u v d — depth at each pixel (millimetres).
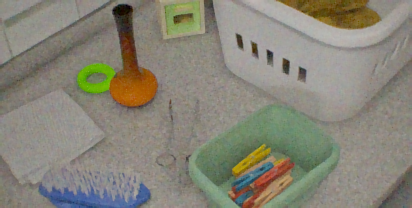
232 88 1202
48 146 1103
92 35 1311
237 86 1205
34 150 1099
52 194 975
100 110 1173
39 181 1067
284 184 993
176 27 1287
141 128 1141
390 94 1182
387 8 1346
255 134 1050
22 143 1109
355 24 1275
